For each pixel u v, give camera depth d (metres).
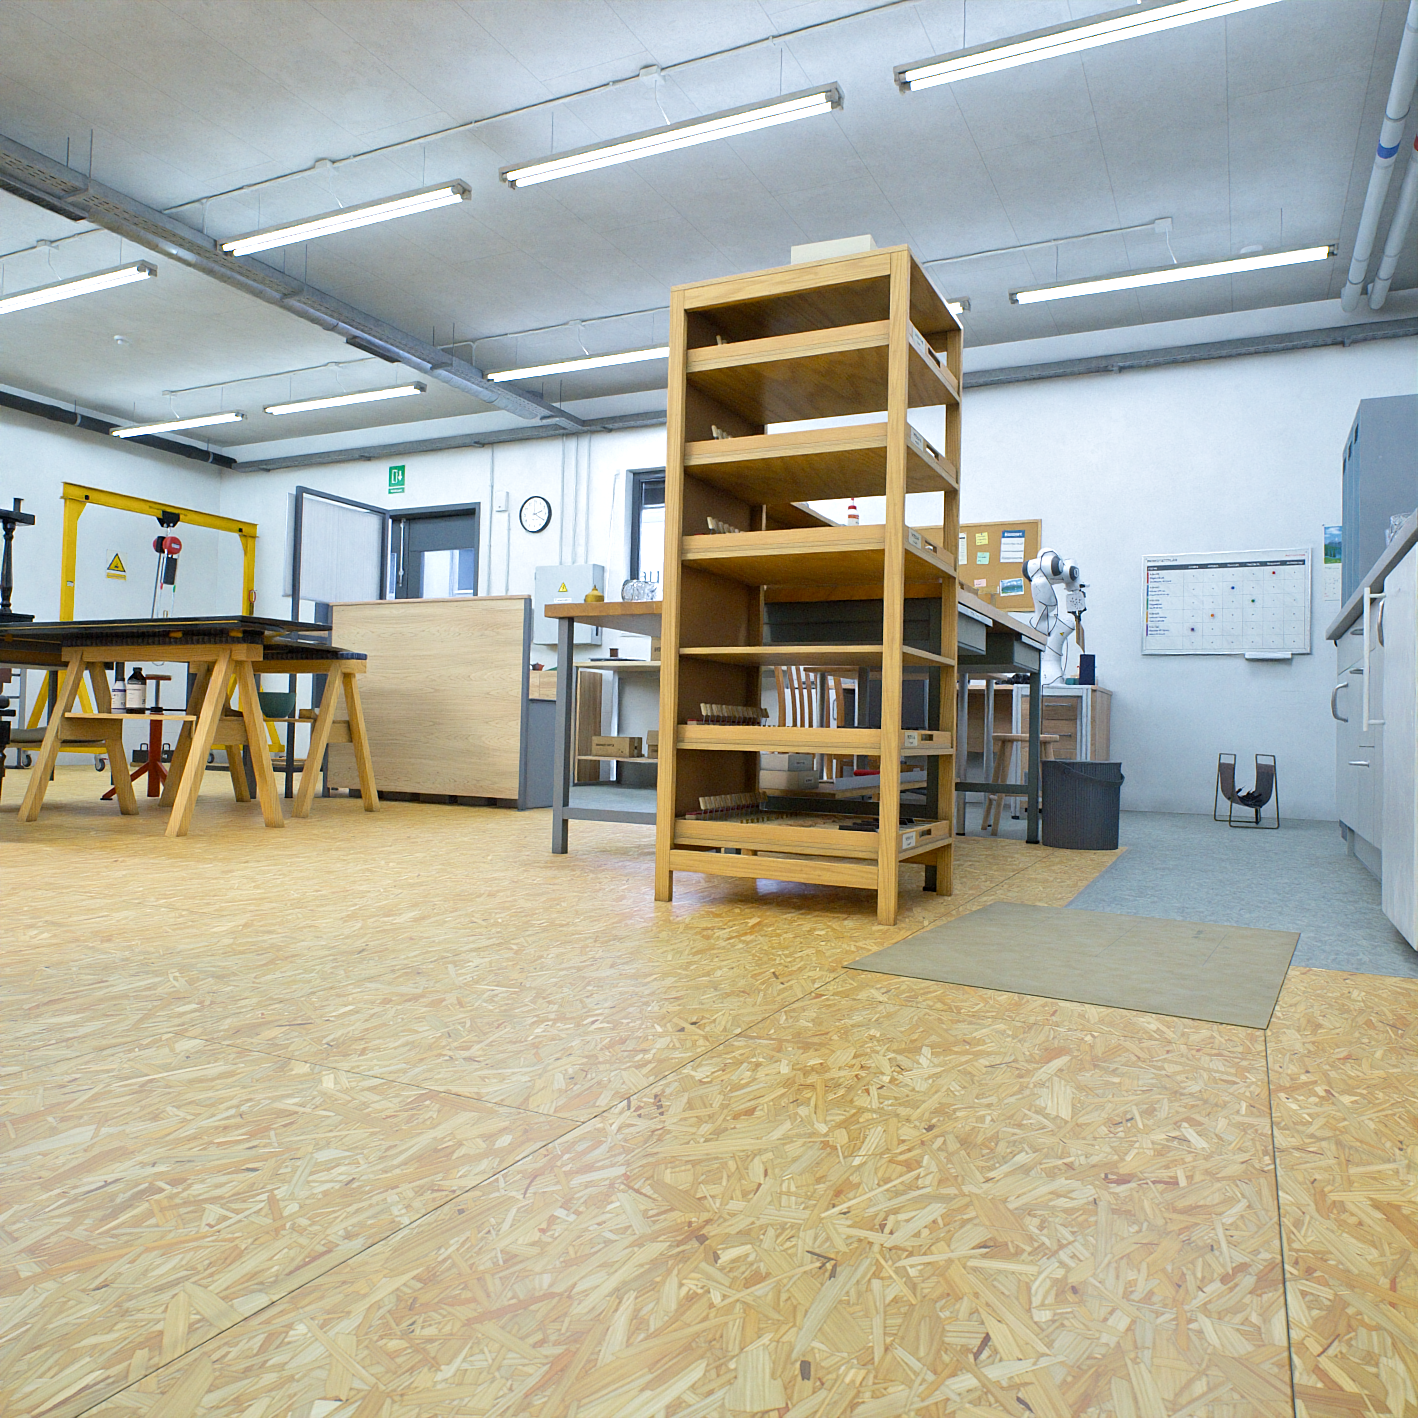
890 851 2.470
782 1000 1.755
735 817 2.951
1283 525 6.447
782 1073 1.380
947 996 1.811
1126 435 6.857
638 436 8.455
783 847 2.613
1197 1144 1.173
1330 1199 1.039
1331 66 4.190
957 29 4.027
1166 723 6.693
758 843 2.649
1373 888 3.330
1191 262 5.435
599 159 4.558
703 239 5.805
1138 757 6.758
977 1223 0.969
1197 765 6.607
